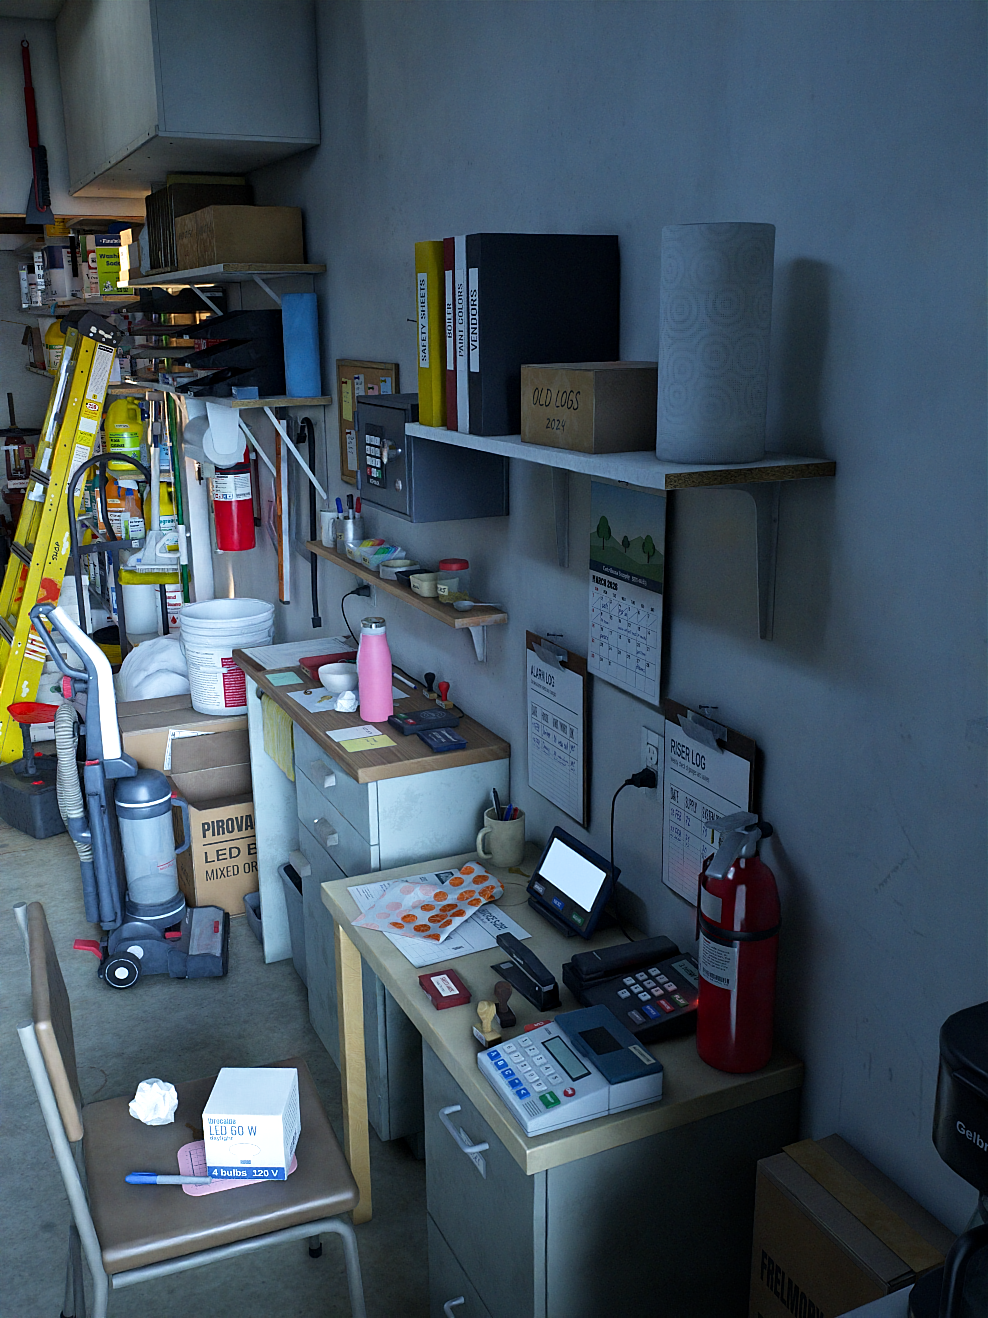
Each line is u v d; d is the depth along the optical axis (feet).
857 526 4.953
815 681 5.309
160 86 9.581
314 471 11.235
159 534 15.849
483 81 7.422
